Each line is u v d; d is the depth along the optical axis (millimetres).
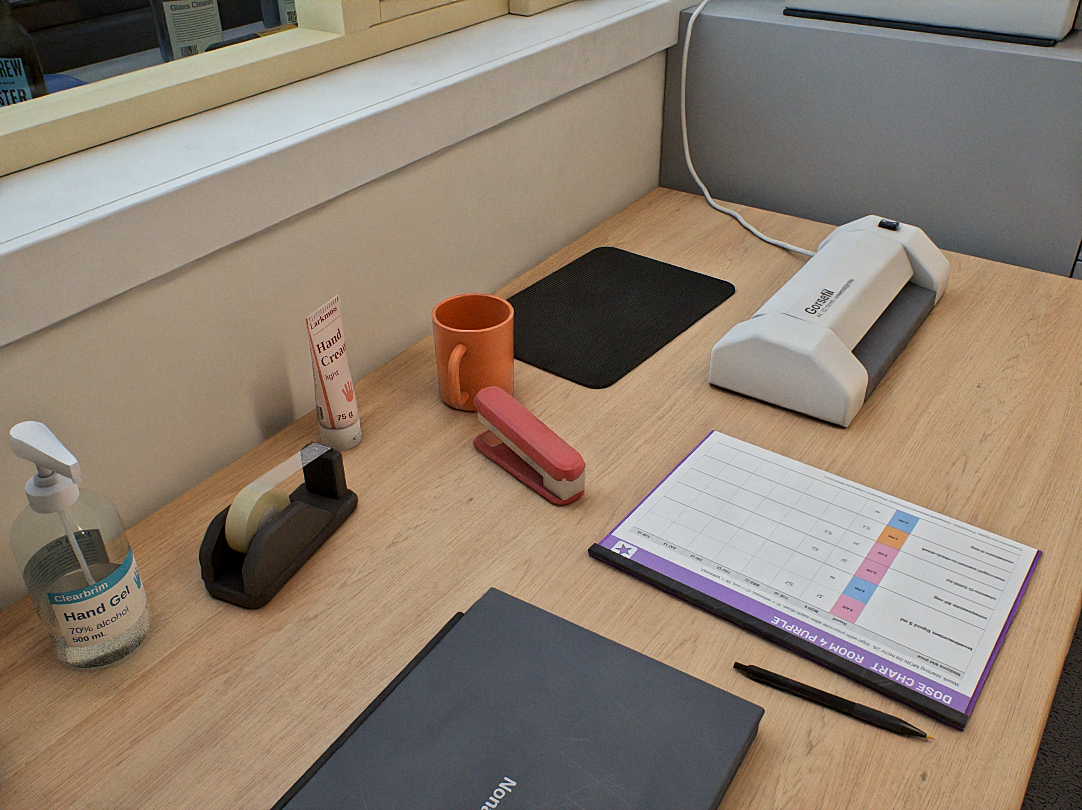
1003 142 1241
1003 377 1043
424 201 1082
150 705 692
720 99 1429
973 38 1251
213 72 951
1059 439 948
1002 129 1235
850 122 1338
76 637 695
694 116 1465
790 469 905
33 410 761
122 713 686
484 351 956
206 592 785
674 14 1392
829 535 828
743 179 1467
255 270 907
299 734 670
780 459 918
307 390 1017
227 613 766
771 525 840
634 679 680
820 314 1004
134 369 828
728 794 628
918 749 655
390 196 1032
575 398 1017
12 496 769
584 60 1232
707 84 1429
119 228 755
